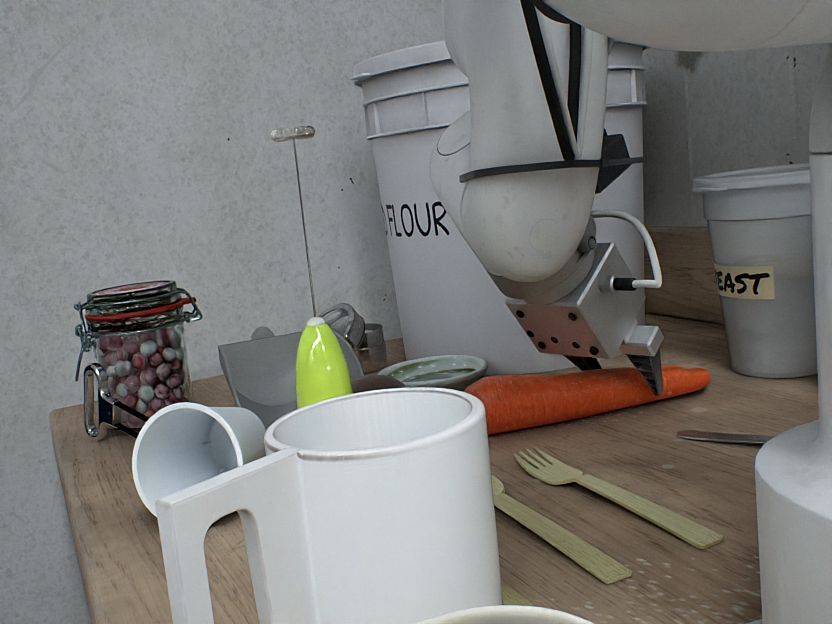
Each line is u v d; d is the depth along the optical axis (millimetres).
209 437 633
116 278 956
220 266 1002
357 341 881
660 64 985
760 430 597
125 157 950
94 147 936
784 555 295
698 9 227
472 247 543
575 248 533
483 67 482
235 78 991
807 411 624
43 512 946
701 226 965
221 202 996
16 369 923
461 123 567
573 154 483
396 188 850
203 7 970
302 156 1030
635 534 464
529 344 815
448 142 564
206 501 281
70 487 655
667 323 963
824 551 274
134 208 958
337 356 512
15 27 896
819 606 280
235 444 539
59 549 956
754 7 228
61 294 935
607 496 504
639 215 864
